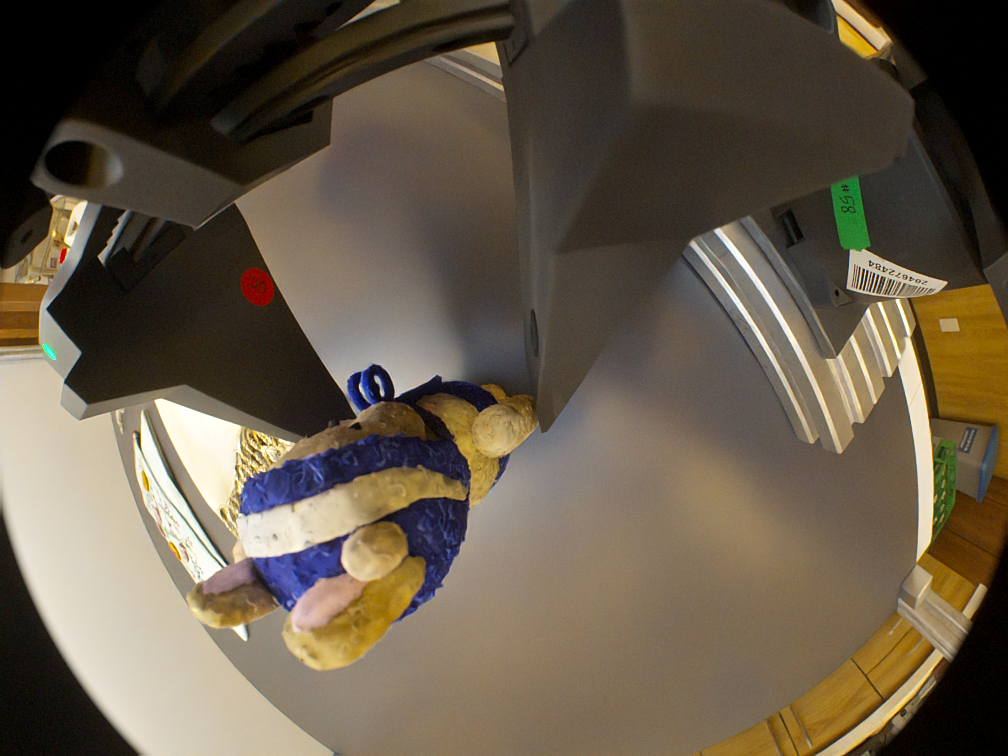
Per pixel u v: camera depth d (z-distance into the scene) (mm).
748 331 93
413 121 117
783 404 95
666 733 117
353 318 129
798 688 92
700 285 102
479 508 125
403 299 124
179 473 189
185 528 187
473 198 115
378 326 127
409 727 162
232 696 200
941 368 452
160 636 167
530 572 123
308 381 70
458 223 117
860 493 87
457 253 118
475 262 117
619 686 120
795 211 52
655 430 110
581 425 115
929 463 69
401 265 123
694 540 109
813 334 68
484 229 116
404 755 179
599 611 119
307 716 217
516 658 130
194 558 193
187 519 186
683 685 113
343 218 127
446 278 120
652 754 121
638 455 112
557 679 127
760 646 102
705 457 107
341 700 177
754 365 100
